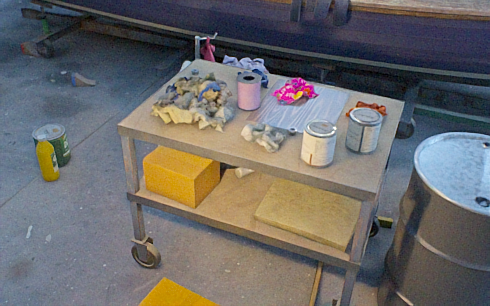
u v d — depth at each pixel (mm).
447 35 2517
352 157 1687
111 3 3184
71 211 2531
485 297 1704
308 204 1880
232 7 2777
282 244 1810
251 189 2037
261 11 2725
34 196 2618
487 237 1547
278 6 2666
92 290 2128
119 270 2222
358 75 3545
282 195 1923
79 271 2211
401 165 2934
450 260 1638
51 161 2656
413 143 3131
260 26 2813
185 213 1927
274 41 2899
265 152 1698
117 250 2320
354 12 2561
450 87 3778
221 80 1952
